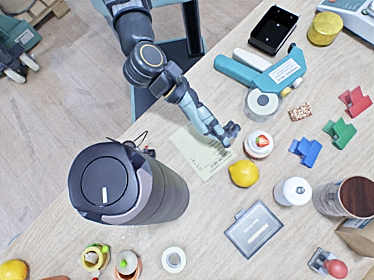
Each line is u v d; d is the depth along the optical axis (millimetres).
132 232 561
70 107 1690
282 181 521
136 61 426
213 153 586
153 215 314
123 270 488
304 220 524
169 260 532
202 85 637
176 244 543
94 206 244
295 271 501
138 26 445
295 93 602
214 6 1769
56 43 1857
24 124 1701
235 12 1733
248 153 541
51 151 1619
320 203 491
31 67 1705
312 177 545
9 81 1818
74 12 1918
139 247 551
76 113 1672
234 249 526
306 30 644
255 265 513
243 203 549
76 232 576
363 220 443
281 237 521
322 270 449
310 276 495
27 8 1780
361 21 567
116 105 1650
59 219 590
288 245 515
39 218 596
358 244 452
